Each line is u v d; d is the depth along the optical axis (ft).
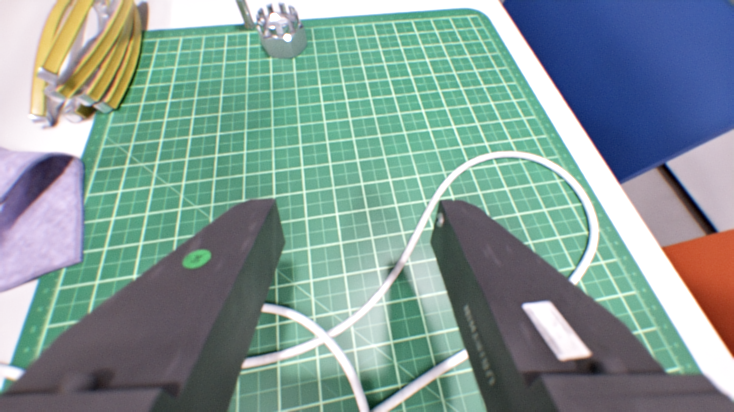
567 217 0.718
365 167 0.765
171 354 0.182
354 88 0.900
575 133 0.860
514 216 0.714
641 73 0.951
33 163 0.650
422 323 0.593
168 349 0.185
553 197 0.743
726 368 0.583
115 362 0.177
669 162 3.635
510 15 1.535
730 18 0.738
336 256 0.651
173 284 0.231
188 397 0.171
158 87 0.872
